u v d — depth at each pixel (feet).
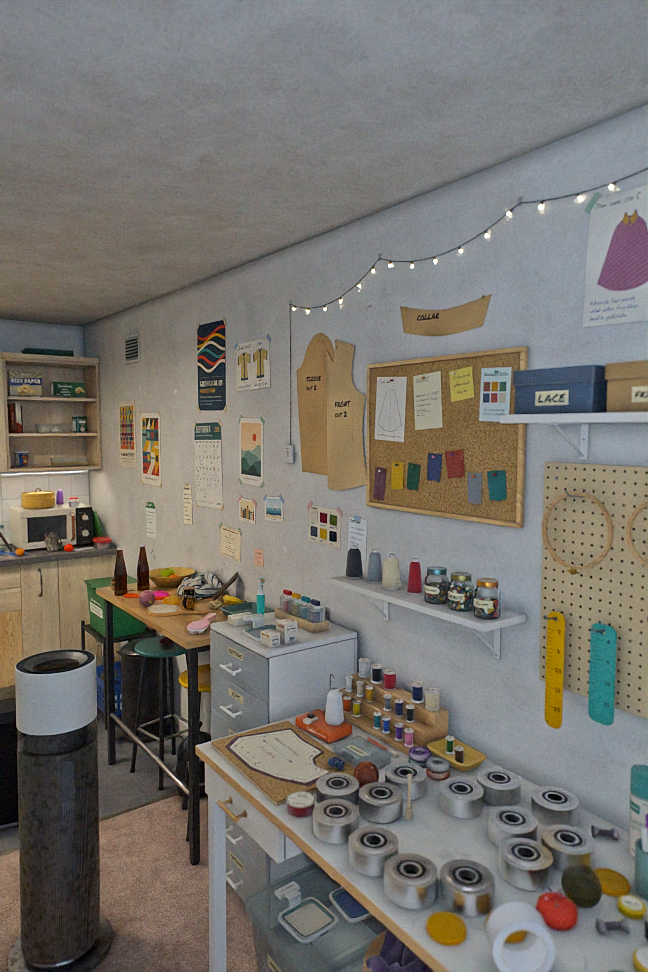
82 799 7.232
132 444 14.015
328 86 4.796
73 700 7.070
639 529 5.224
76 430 15.719
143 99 4.996
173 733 11.821
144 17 4.021
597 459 5.561
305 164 6.190
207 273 10.560
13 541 15.110
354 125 5.403
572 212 5.642
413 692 7.114
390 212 7.403
